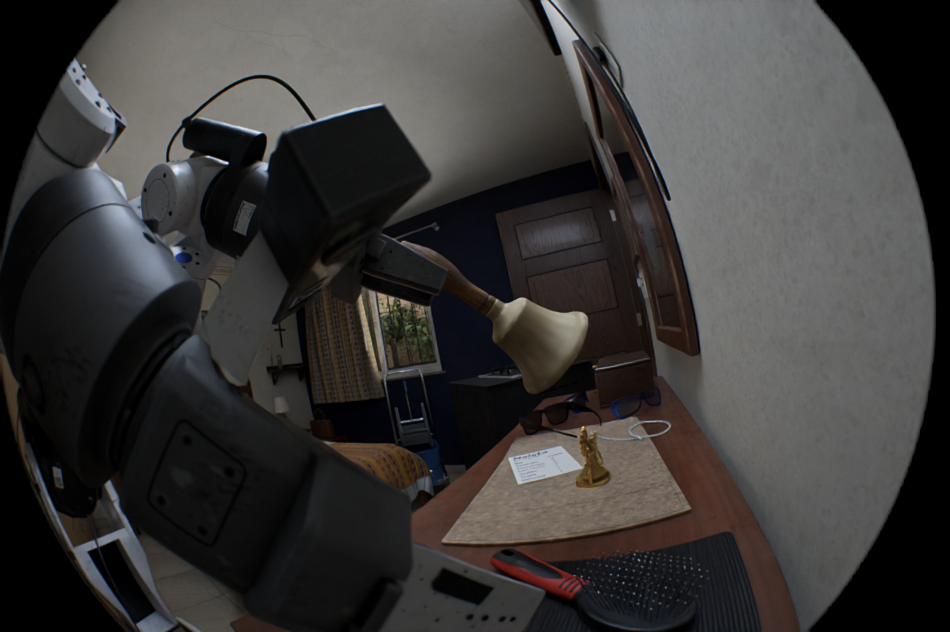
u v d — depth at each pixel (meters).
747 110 0.145
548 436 0.734
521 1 0.557
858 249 0.071
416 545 0.067
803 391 0.153
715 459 0.351
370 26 0.960
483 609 0.070
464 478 0.579
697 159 0.304
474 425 1.876
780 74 0.082
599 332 2.345
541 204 2.515
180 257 0.262
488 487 0.507
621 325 2.291
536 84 1.543
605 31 0.390
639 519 0.288
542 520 0.356
